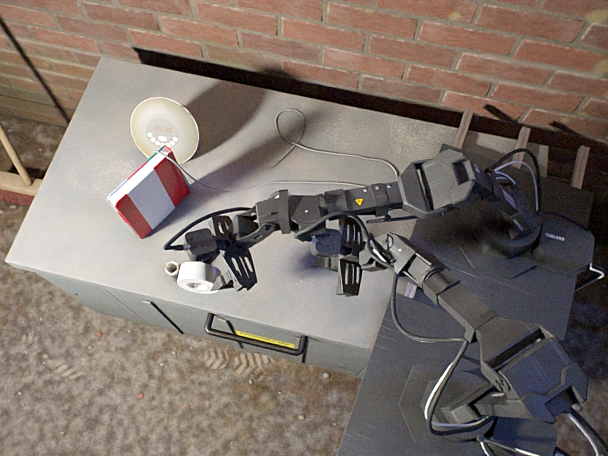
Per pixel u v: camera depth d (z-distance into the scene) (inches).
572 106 52.53
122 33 58.96
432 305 46.76
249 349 66.66
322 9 48.83
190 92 55.22
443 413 39.26
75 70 68.02
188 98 54.93
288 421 67.50
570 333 71.89
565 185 50.12
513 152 38.97
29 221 49.64
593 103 51.47
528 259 46.94
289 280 47.57
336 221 49.77
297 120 53.97
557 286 46.38
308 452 66.13
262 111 54.37
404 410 42.10
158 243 48.86
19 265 48.23
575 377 26.32
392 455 41.18
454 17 45.99
